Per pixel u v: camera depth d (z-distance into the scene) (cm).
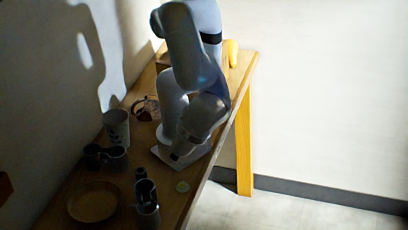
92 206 143.5
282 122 216.7
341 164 220.4
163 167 153.9
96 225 138.8
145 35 191.5
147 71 192.6
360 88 195.6
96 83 162.3
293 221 229.0
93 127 164.5
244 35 197.3
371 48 184.5
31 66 130.0
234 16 193.7
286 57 197.4
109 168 154.6
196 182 148.4
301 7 183.3
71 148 153.8
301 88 203.7
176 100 142.7
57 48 139.5
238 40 199.4
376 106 198.1
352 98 199.3
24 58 126.9
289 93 206.8
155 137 164.3
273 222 229.3
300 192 236.8
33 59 130.4
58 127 145.6
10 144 126.6
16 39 123.1
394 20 175.8
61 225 139.6
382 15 176.1
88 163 153.0
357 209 231.8
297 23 187.5
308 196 236.8
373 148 210.3
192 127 120.8
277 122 217.5
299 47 193.1
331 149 217.3
